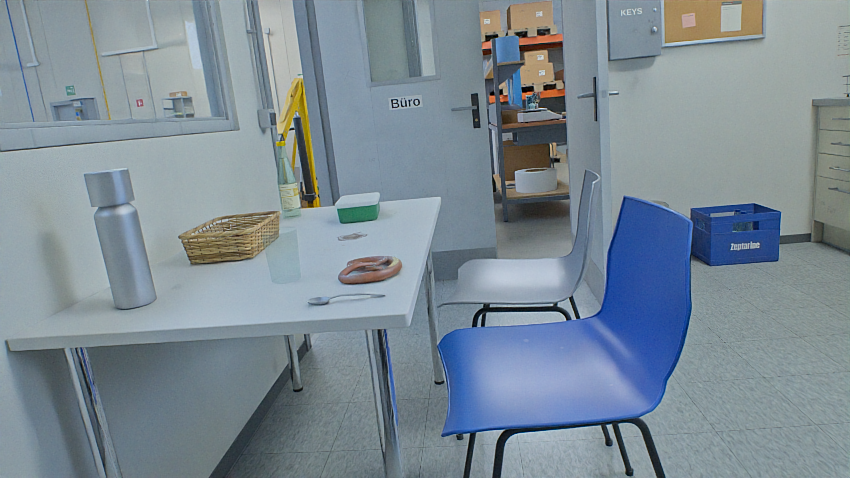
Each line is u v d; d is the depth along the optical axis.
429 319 2.038
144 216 1.359
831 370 1.882
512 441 1.687
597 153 2.495
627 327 1.228
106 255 0.986
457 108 3.062
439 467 1.598
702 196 3.386
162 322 0.919
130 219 0.990
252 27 2.112
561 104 10.195
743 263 3.117
